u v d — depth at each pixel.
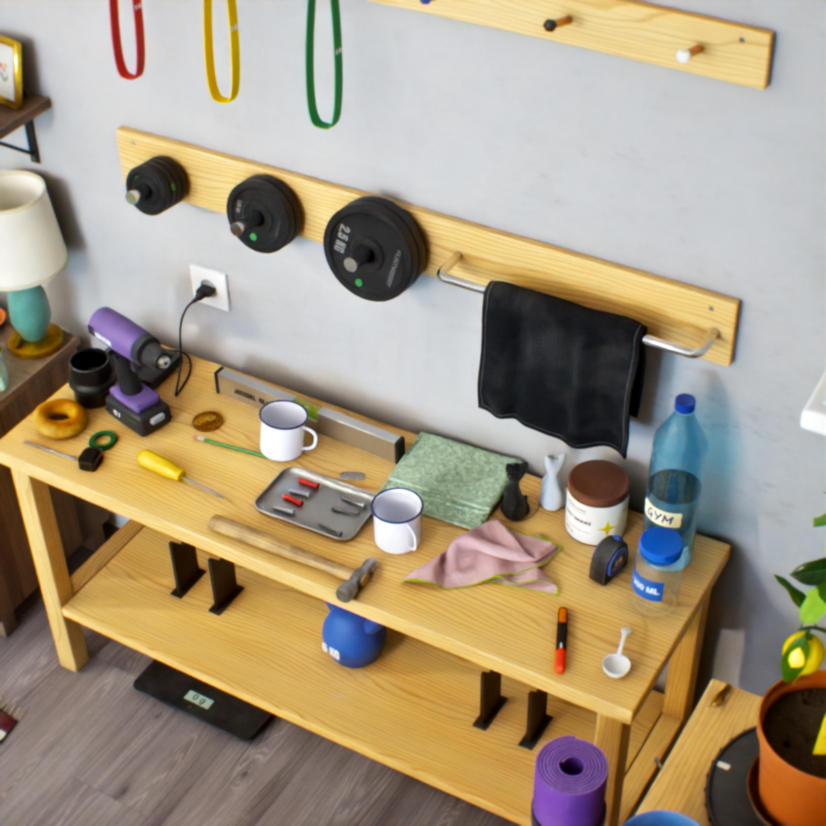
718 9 2.018
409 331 2.682
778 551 2.521
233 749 3.007
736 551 2.572
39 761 2.990
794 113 2.048
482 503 2.614
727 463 2.471
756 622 2.642
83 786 2.940
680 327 2.339
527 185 2.362
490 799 2.654
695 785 1.938
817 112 2.028
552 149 2.298
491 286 2.390
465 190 2.433
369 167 2.511
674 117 2.153
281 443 2.706
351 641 2.845
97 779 2.953
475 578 2.493
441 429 2.783
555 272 2.408
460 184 2.431
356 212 2.479
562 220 2.366
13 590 3.202
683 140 2.167
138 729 3.052
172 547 2.988
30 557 3.221
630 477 2.604
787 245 2.175
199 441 2.794
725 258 2.246
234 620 3.012
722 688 2.065
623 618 2.418
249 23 2.466
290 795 2.915
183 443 2.790
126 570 3.129
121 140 2.758
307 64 2.365
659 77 2.128
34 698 3.121
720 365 2.365
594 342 2.340
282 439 2.701
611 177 2.271
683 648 2.667
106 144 2.815
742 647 2.696
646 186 2.247
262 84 2.528
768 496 2.465
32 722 3.070
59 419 2.856
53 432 2.783
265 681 2.884
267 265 2.775
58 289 3.148
